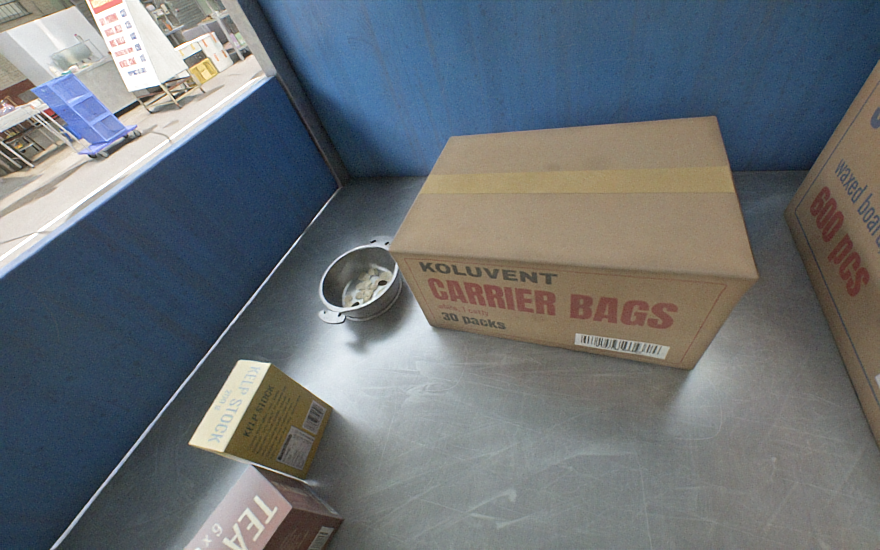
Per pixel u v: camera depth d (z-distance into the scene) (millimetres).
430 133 823
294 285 778
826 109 539
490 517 406
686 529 356
